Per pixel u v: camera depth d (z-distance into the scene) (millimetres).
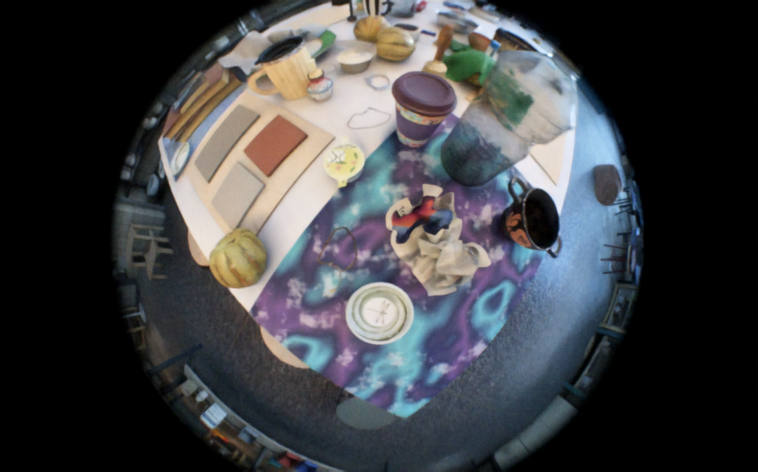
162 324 1021
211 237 277
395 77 289
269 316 271
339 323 271
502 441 963
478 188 279
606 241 1057
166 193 1076
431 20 306
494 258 275
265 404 1005
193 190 281
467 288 273
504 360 1024
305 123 278
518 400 999
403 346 270
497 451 914
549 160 279
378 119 284
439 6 318
